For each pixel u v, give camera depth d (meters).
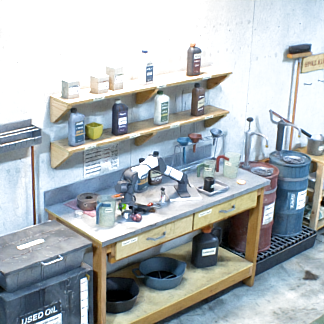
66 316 3.936
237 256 5.246
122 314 4.440
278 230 5.710
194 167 5.095
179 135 5.020
